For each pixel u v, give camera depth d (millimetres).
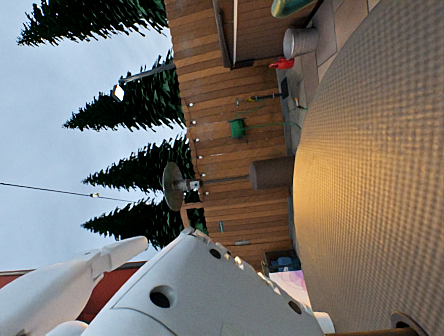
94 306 279
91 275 59
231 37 1408
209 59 2502
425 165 160
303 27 1399
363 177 262
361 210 275
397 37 165
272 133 2625
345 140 298
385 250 226
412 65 156
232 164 2821
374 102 217
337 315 382
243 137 2686
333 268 392
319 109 375
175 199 2530
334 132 331
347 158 300
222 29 1224
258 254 3134
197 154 2862
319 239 464
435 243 156
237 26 1281
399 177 194
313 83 1491
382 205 227
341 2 922
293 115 2162
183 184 2376
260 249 3105
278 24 1312
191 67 2564
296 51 1325
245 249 3146
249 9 1099
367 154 247
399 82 175
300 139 525
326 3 1058
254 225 3034
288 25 1338
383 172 219
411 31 149
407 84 166
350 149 287
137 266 293
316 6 1134
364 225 270
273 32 1426
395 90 182
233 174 2855
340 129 308
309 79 1550
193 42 2472
